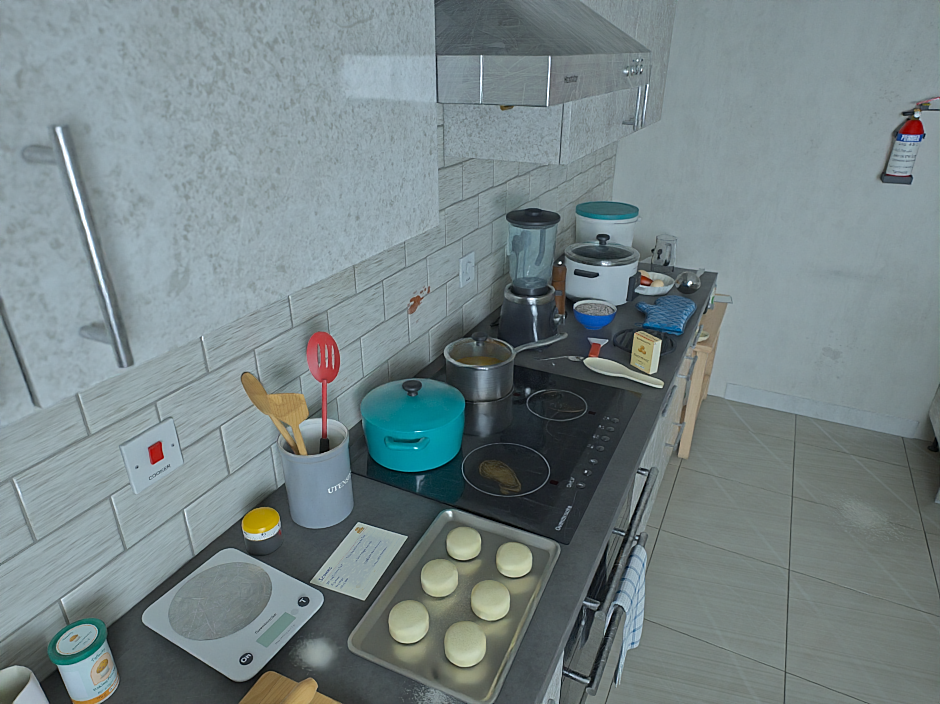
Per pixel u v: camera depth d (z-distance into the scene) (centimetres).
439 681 85.2
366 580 101.3
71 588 86.6
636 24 171.1
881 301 283.6
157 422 93.5
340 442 115.4
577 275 199.8
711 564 226.6
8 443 75.2
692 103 285.8
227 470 108.9
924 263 270.8
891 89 252.7
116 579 92.8
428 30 80.5
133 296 50.1
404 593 98.8
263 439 115.4
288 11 58.9
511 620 94.1
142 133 48.2
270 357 112.7
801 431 305.2
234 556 103.6
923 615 207.5
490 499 118.5
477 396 150.4
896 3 242.2
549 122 139.7
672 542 236.5
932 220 263.7
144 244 50.1
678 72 283.4
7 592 78.8
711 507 254.6
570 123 138.2
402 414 123.3
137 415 90.2
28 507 78.9
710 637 198.8
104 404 85.2
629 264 200.0
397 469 125.7
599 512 116.2
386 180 78.6
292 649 89.9
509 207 199.2
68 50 42.4
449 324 176.8
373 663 87.8
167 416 95.0
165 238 51.7
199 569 101.1
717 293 314.3
